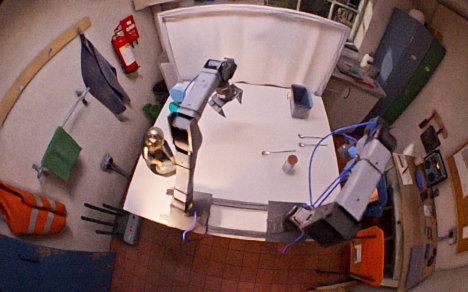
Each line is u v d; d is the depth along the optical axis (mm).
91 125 965
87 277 629
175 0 1137
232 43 869
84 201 901
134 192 718
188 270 1129
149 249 1201
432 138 742
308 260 1162
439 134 668
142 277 1030
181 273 1107
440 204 537
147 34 1349
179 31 813
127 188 1516
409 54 684
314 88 1074
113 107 1116
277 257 1202
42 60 324
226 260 1197
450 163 489
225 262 1187
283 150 851
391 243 1081
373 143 251
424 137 871
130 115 1484
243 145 867
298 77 1040
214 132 912
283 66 981
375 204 745
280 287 1041
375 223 1261
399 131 1359
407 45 637
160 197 714
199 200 679
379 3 657
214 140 884
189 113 393
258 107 1014
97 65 781
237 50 919
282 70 1011
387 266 886
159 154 745
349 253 1138
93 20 607
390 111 1343
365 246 661
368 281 491
